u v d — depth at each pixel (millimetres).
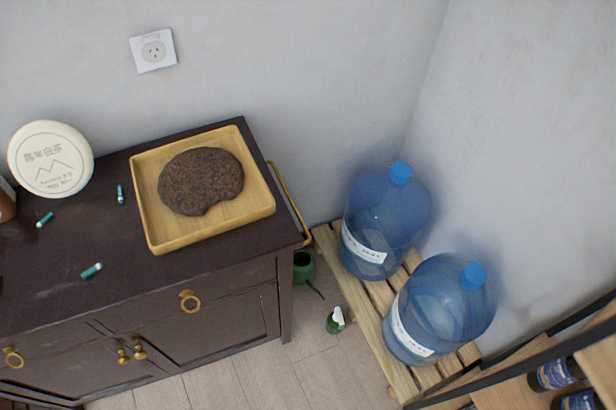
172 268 638
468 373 1154
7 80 554
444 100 1036
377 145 1259
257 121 945
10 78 554
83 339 678
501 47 774
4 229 648
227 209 714
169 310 733
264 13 709
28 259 616
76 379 857
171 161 750
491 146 921
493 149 917
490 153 932
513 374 593
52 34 539
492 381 661
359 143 1207
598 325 399
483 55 836
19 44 520
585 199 689
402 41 924
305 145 1102
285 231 700
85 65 618
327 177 1285
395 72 1009
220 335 1004
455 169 1093
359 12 799
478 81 885
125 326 709
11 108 598
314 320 1385
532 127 773
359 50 894
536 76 713
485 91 875
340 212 1525
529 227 873
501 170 913
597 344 441
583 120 639
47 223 667
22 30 505
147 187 732
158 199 717
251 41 751
